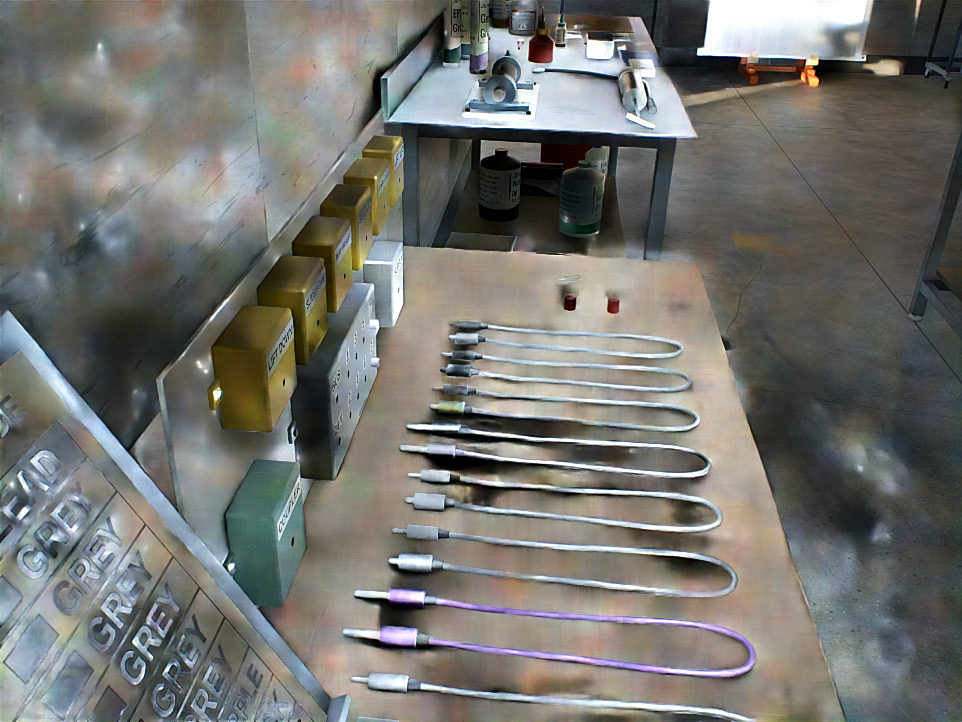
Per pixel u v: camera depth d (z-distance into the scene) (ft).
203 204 3.761
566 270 4.465
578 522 2.723
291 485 2.171
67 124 2.683
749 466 3.009
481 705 2.117
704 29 24.529
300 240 2.442
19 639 1.329
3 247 2.410
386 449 3.039
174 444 1.744
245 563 2.110
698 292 4.268
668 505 2.809
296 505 2.230
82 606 1.454
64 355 2.749
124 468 1.663
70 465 1.547
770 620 2.386
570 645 2.288
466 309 4.034
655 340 3.812
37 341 2.599
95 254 2.895
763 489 2.897
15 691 1.292
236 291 2.035
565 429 3.179
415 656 2.242
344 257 2.573
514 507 2.779
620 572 2.532
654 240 7.444
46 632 1.375
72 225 2.746
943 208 10.147
